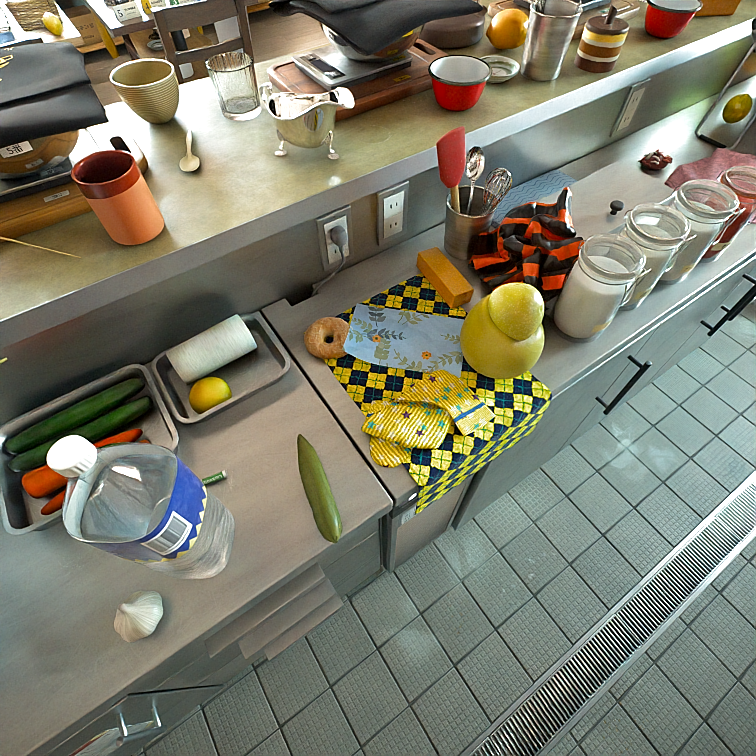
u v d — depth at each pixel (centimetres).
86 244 65.3
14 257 63.9
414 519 90.4
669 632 123.2
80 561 59.6
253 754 109.5
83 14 310.4
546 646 121.6
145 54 230.6
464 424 69.1
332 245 83.2
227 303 79.3
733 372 171.3
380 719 113.1
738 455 152.2
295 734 111.5
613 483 147.0
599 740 110.4
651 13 101.4
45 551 60.4
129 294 64.9
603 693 115.7
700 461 151.1
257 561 59.4
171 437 69.6
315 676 118.2
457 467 69.3
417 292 86.4
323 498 60.3
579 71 95.2
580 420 119.1
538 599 128.1
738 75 131.0
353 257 88.9
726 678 117.2
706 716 112.9
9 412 69.3
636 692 115.7
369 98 85.2
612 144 115.6
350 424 70.7
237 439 69.4
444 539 137.5
